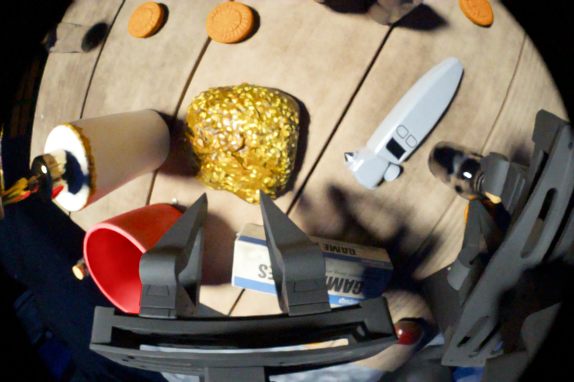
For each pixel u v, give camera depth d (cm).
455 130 21.7
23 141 117.8
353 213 26.0
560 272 6.1
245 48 21.3
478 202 17.0
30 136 115.5
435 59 19.5
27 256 166.6
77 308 174.5
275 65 21.7
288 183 25.6
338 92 22.0
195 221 15.0
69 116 25.2
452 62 17.6
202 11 20.0
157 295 11.0
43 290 182.3
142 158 20.7
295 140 22.3
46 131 26.3
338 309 11.7
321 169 24.8
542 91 17.5
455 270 13.3
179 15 20.2
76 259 147.1
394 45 19.7
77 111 24.8
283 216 15.6
